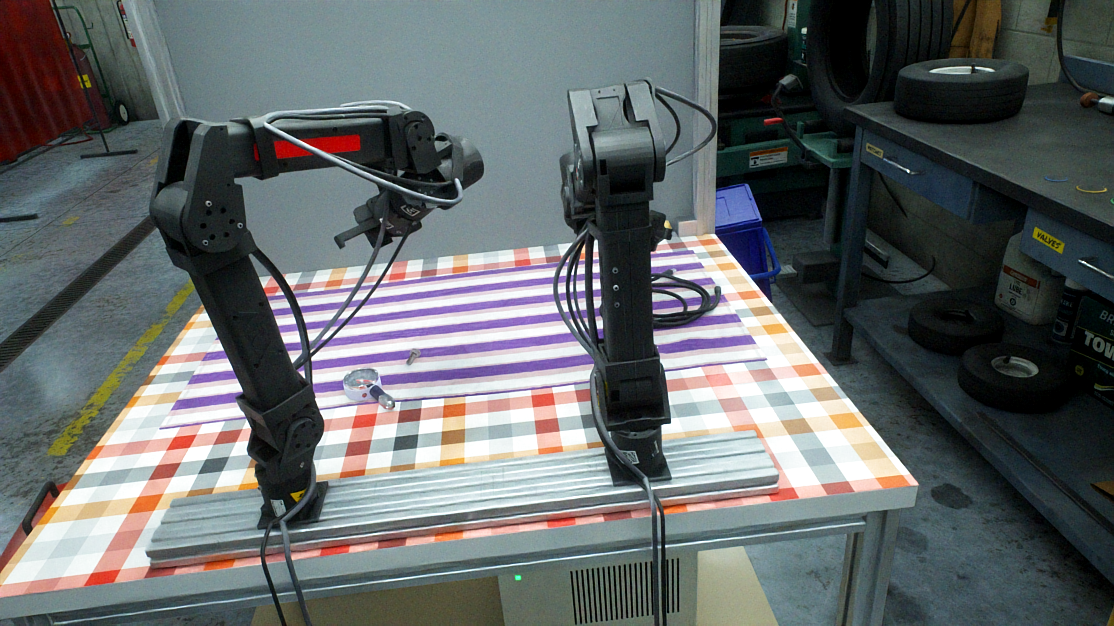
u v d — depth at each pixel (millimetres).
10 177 6312
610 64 1505
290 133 756
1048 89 2326
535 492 895
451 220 1626
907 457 2231
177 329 3438
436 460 1014
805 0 3706
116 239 4653
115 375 3098
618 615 1456
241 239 740
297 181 1563
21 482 2500
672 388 1120
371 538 883
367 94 1495
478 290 1488
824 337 2883
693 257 1541
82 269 4234
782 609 1787
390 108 825
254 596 909
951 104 2053
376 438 1072
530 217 1637
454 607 1579
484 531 886
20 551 928
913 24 2377
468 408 1119
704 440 955
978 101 2029
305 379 858
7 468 2579
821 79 2930
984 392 2043
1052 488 1762
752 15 4682
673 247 1599
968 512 2016
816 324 2956
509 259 1618
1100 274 1423
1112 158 1718
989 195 1831
